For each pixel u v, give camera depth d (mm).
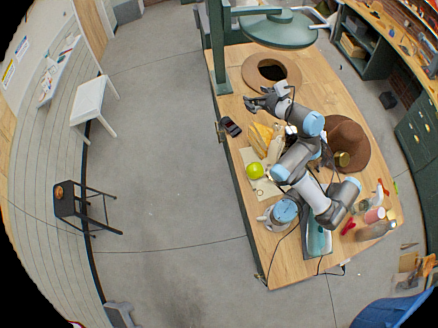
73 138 1725
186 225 1665
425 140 1467
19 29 421
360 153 1069
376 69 2271
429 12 982
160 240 1593
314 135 534
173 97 2304
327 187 661
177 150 1995
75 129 1740
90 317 753
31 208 803
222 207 1742
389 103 2126
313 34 928
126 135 2082
